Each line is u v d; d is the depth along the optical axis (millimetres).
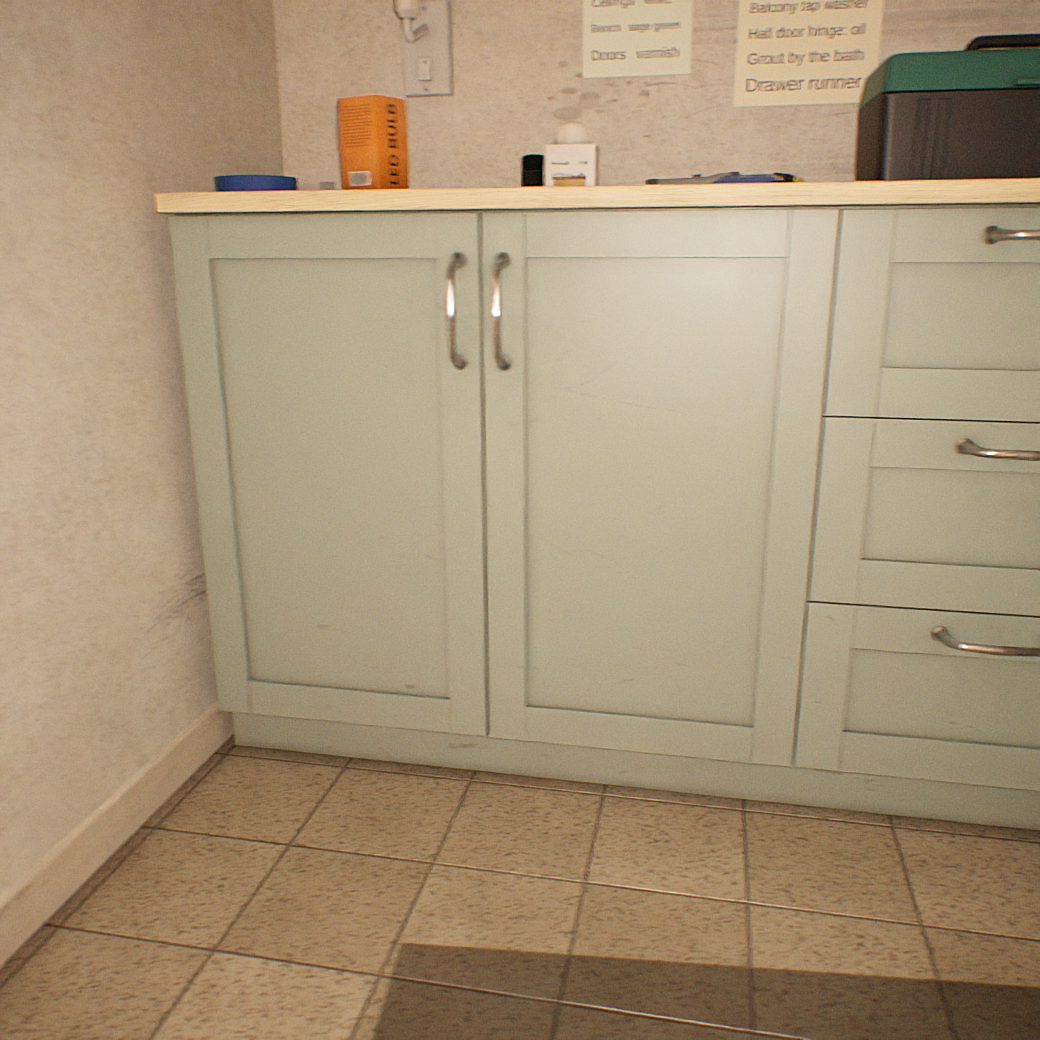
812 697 1256
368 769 1447
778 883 1182
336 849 1253
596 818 1318
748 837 1274
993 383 1106
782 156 1486
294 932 1101
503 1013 984
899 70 1159
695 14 1456
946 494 1158
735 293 1143
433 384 1251
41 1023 974
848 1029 962
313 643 1397
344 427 1293
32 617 1085
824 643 1233
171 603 1368
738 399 1177
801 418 1160
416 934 1097
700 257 1133
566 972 1041
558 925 1111
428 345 1238
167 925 1114
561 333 1199
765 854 1239
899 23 1405
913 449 1144
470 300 1202
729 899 1154
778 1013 982
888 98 1169
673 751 1319
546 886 1179
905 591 1193
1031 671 1197
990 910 1133
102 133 1162
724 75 1471
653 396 1197
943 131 1165
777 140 1481
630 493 1238
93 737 1207
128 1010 990
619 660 1306
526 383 1226
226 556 1377
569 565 1283
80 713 1179
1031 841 1266
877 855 1236
